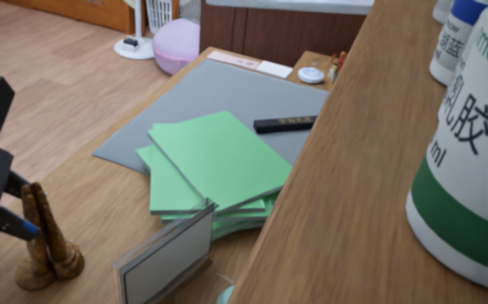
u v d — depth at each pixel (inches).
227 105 38.16
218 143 28.98
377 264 4.10
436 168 4.01
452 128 3.79
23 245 23.65
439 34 9.81
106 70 104.77
